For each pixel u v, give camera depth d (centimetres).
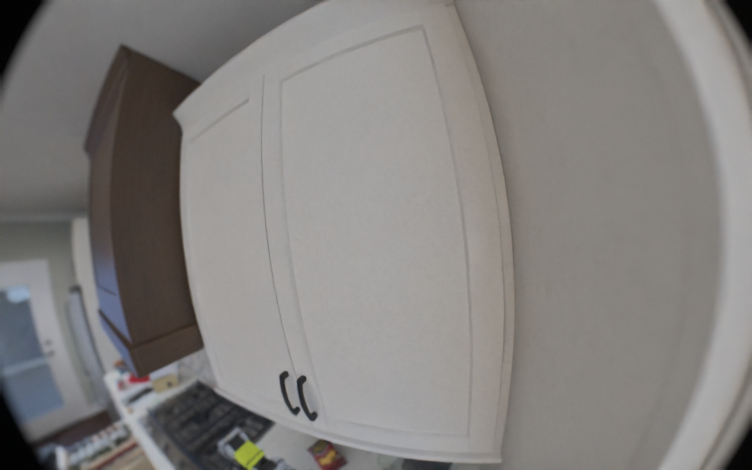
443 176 33.9
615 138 8.2
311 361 44.2
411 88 34.4
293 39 40.2
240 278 49.9
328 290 41.6
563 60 10.4
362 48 36.6
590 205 11.9
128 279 40.7
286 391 43.7
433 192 34.6
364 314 39.5
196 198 55.6
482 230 31.8
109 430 53.1
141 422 63.8
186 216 56.8
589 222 12.3
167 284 53.0
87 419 89.5
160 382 95.5
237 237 49.3
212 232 53.1
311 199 41.6
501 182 32.2
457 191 33.4
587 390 11.1
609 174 9.4
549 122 15.2
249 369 52.7
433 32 31.3
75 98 35.3
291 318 44.1
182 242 60.3
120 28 26.3
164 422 70.1
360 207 38.5
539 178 19.8
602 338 10.5
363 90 37.1
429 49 32.2
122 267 39.5
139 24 29.0
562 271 16.9
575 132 12.0
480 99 32.1
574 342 14.2
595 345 11.2
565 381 14.7
